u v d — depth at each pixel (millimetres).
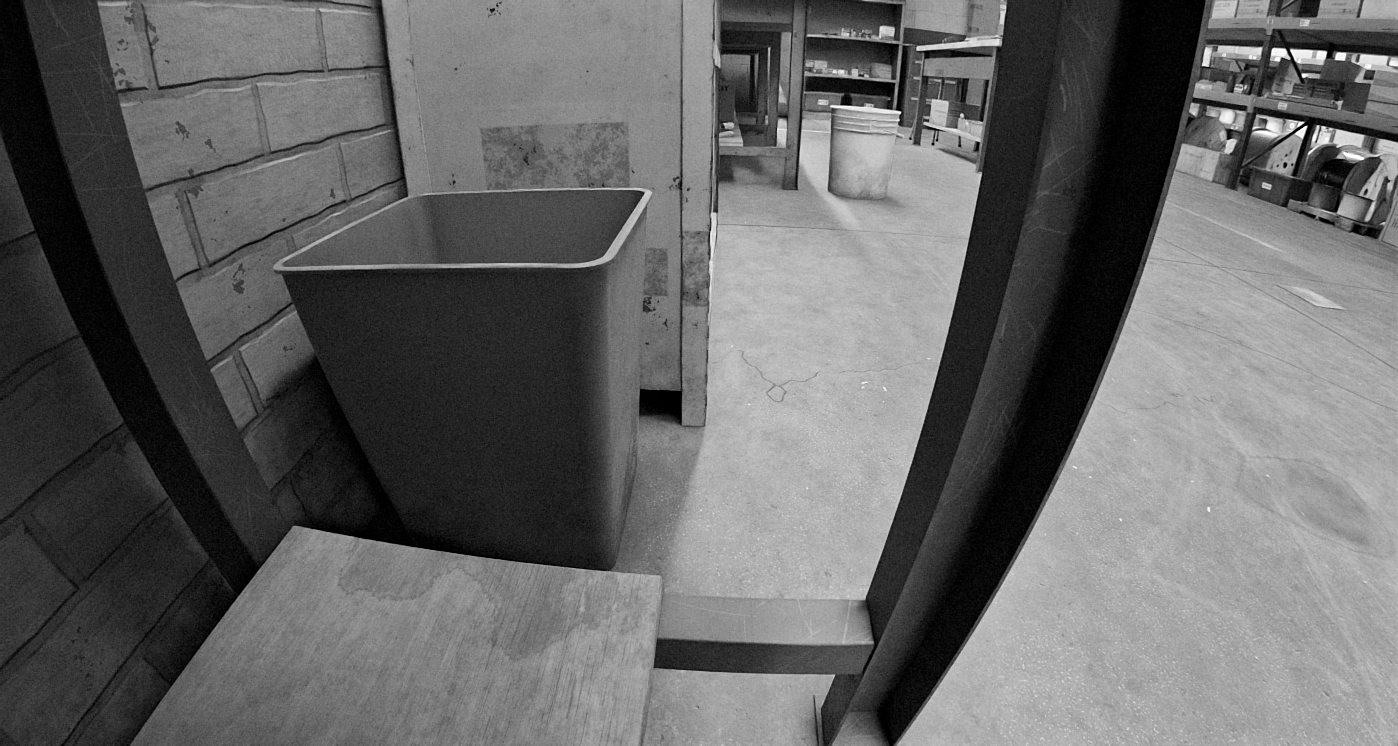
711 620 317
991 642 463
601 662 272
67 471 241
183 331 259
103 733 235
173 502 295
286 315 458
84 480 253
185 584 330
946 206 2128
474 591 309
